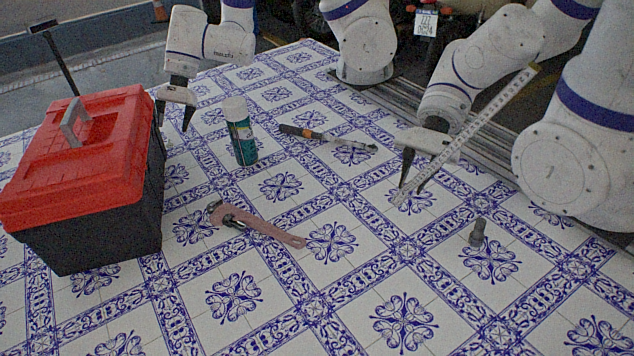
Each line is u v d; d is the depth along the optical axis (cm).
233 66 158.6
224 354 64.4
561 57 334.4
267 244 82.6
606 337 60.9
